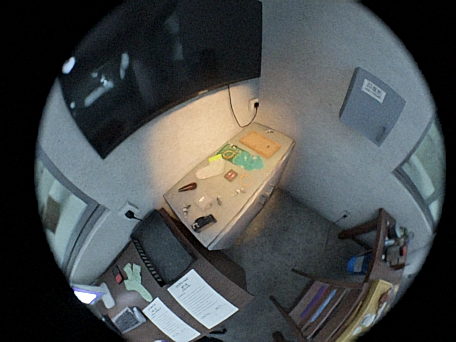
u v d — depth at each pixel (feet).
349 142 1.887
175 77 0.935
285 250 3.415
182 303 0.949
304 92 1.946
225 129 2.497
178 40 0.645
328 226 3.731
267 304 2.224
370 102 0.867
